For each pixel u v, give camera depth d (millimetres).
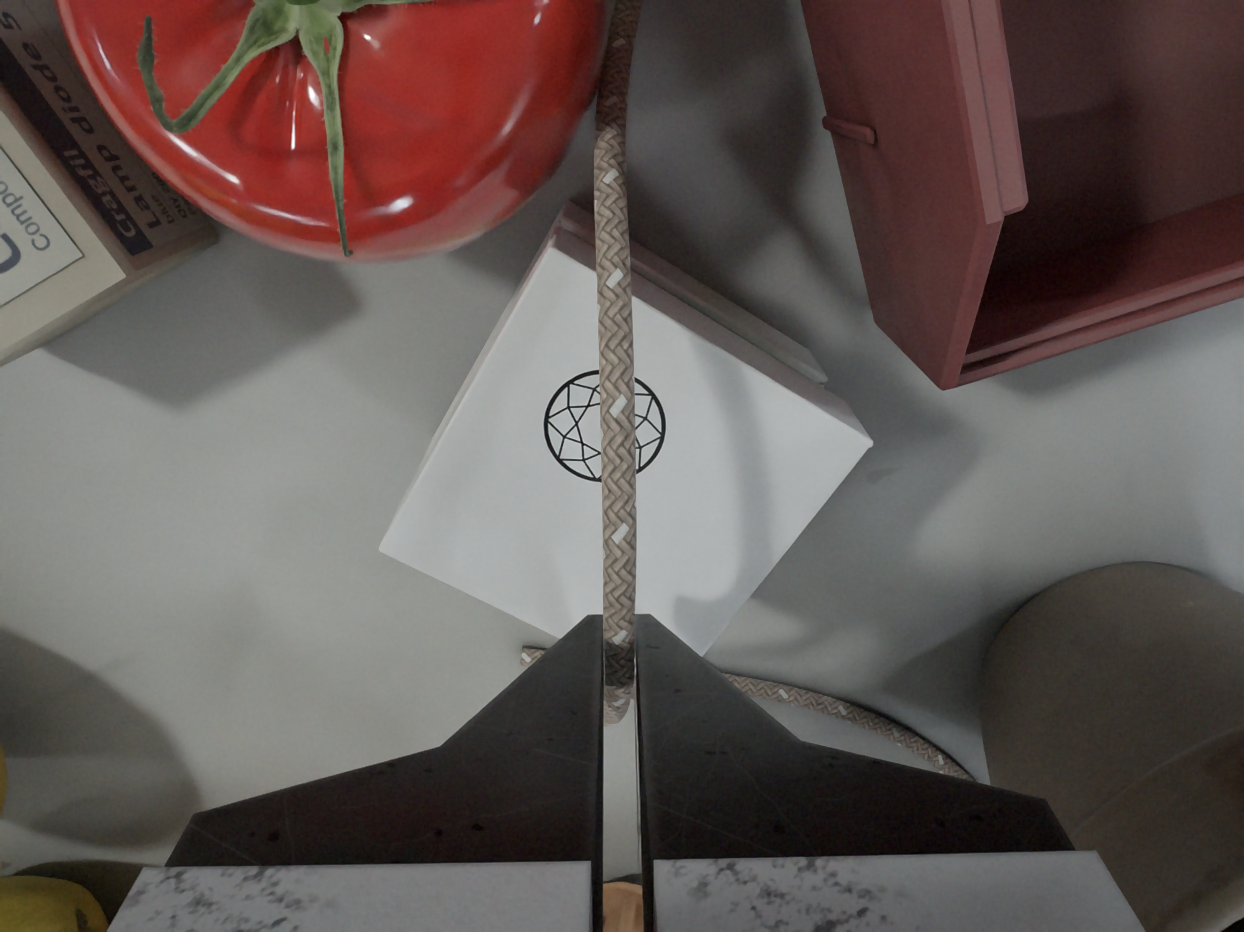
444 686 220
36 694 220
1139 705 155
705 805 80
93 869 247
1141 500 199
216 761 230
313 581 206
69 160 136
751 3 155
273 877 70
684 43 157
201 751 228
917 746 224
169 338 180
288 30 105
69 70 146
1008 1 150
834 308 179
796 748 91
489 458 139
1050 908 67
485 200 119
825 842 76
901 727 225
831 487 142
